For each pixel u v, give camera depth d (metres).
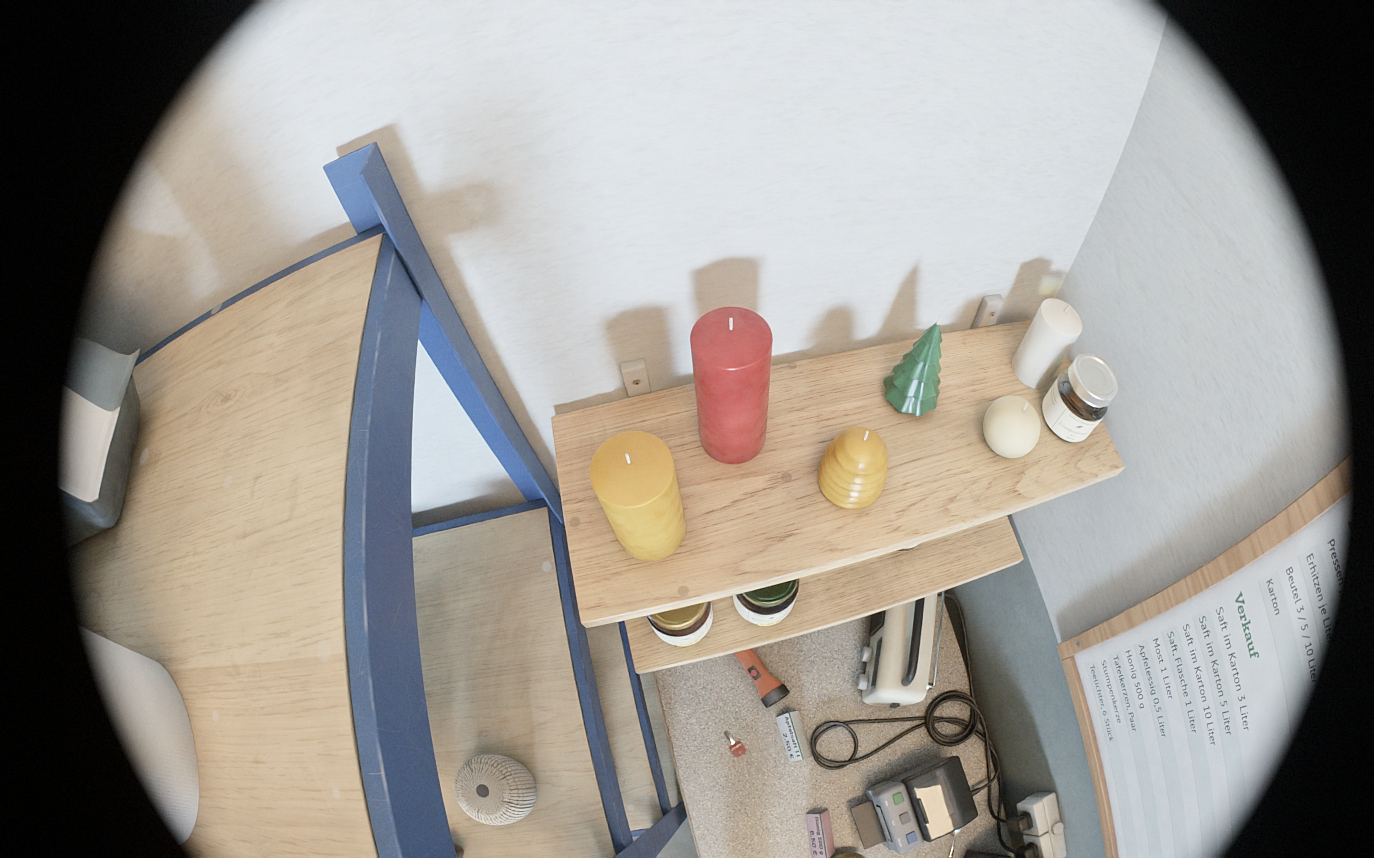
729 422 0.478
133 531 0.223
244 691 0.185
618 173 0.369
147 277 0.269
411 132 0.289
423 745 0.214
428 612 0.628
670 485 0.415
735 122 0.351
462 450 0.607
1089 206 0.468
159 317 0.305
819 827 0.881
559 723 0.569
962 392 0.567
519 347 0.497
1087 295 0.540
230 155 0.236
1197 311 0.375
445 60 0.254
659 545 0.476
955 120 0.369
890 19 0.286
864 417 0.558
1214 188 0.299
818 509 0.517
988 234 0.492
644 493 0.406
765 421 0.511
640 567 0.501
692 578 0.494
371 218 0.312
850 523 0.510
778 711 1.026
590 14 0.256
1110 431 0.558
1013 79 0.331
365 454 0.238
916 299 0.563
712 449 0.529
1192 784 0.399
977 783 0.924
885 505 0.516
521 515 0.681
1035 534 0.766
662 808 0.882
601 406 0.576
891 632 0.938
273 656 0.193
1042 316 0.497
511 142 0.323
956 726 0.984
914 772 0.887
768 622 0.739
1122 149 0.396
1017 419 0.491
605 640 1.024
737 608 0.752
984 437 0.542
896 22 0.288
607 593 0.491
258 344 0.279
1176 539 0.464
